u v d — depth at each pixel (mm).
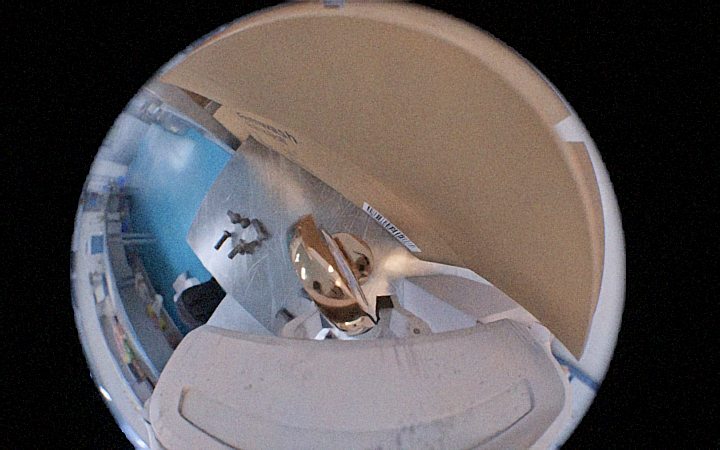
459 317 106
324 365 53
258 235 231
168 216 975
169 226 990
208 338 59
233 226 250
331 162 143
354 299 79
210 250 257
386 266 254
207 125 138
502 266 53
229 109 112
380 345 61
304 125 82
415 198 88
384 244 250
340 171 152
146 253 1040
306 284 77
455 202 50
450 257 142
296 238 83
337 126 58
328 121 57
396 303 99
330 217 246
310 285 77
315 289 76
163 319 899
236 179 237
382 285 258
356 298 81
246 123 148
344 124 52
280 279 261
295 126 96
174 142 830
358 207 240
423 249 188
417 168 50
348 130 56
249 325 391
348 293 78
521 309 81
